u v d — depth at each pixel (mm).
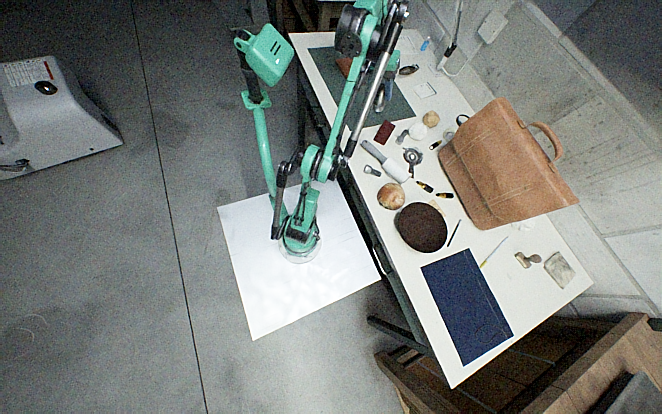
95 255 1164
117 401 986
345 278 703
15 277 1066
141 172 1367
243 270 650
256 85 473
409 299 632
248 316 611
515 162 585
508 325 658
